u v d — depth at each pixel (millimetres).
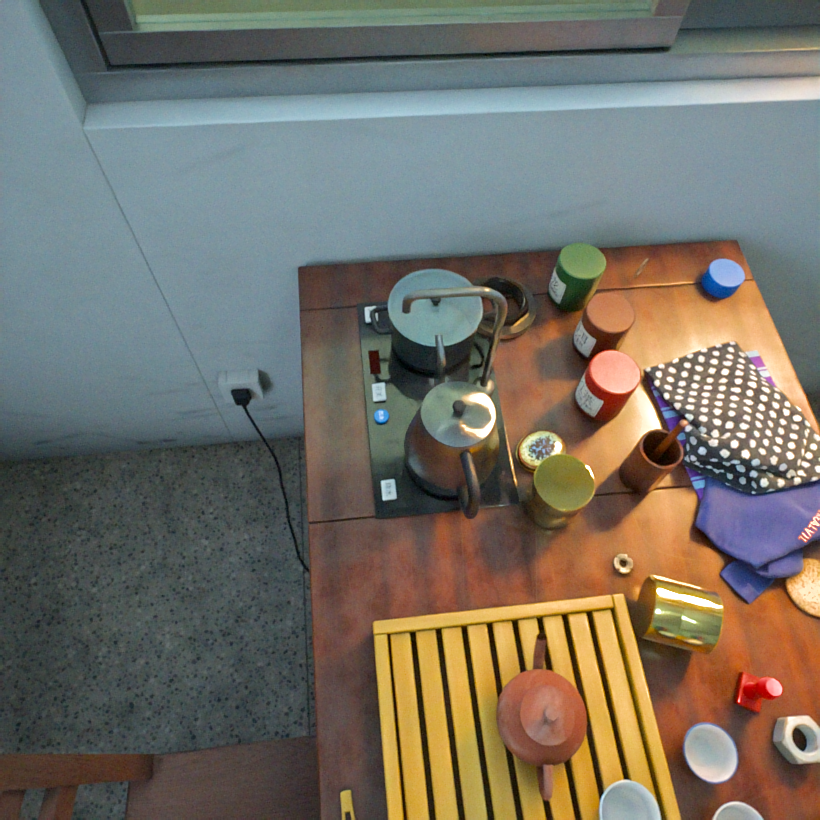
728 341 1122
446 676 847
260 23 867
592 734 784
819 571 936
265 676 1511
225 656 1527
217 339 1355
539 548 940
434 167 1024
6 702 1463
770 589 927
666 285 1174
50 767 772
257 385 1466
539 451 990
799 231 1265
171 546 1640
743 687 854
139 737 1443
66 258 1104
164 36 858
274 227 1097
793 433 995
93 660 1511
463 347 1017
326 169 1003
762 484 962
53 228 1043
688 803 801
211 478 1727
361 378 1056
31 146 909
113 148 927
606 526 960
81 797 1387
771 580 928
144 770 995
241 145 947
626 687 807
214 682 1501
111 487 1703
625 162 1060
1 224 1024
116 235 1072
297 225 1099
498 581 915
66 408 1524
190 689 1492
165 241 1096
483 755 807
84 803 1382
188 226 1073
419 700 833
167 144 932
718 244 1222
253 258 1156
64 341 1302
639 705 793
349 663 858
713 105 982
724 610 911
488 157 1019
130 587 1590
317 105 936
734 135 1037
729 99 983
